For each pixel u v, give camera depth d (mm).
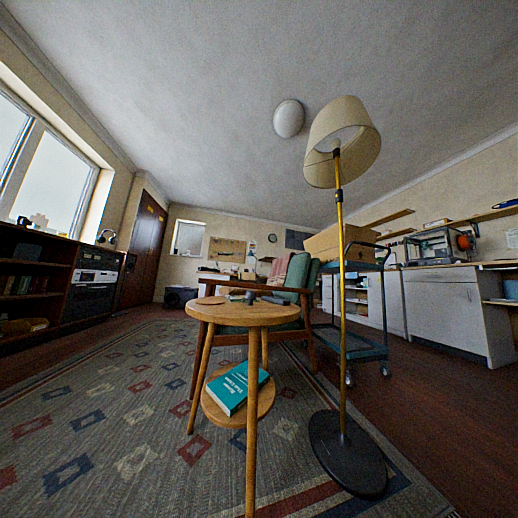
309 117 1276
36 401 495
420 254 1669
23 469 318
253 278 2628
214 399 383
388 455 414
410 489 337
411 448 438
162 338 1154
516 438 468
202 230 3328
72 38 847
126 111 1284
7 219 1004
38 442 375
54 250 996
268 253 3511
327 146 1548
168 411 521
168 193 2654
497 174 1237
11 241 917
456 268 1139
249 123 1366
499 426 513
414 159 1592
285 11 739
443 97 1033
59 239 924
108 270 1361
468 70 881
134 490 309
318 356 1048
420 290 1366
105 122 1385
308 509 301
